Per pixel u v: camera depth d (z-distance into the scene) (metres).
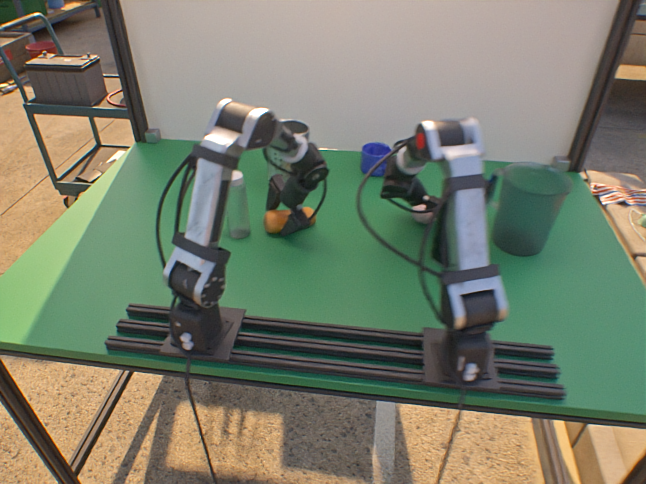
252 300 1.012
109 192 1.349
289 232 1.149
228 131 0.774
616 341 0.931
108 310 0.984
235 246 1.158
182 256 0.818
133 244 1.160
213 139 0.760
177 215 0.813
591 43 1.278
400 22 1.310
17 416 1.120
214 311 0.860
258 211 1.279
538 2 1.236
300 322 0.936
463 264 0.758
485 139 1.483
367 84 1.426
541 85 1.362
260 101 1.502
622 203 2.554
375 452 1.621
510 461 1.597
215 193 0.768
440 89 1.407
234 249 1.149
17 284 1.042
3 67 4.465
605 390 0.840
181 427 1.685
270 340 0.899
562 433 1.676
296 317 0.975
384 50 1.361
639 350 0.913
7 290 1.027
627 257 1.140
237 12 1.348
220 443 1.640
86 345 0.909
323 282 1.059
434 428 1.694
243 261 1.114
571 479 1.545
